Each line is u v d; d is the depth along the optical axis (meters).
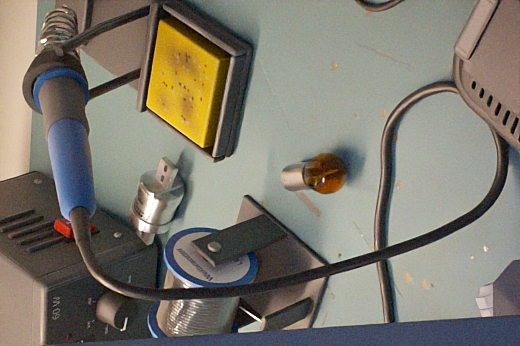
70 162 0.648
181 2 0.765
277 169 0.753
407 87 0.663
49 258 0.821
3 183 0.900
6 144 0.966
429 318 0.699
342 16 0.681
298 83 0.719
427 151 0.665
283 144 0.743
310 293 0.757
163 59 0.767
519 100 0.574
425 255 0.688
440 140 0.657
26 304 0.813
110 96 0.850
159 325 0.756
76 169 0.643
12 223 0.854
